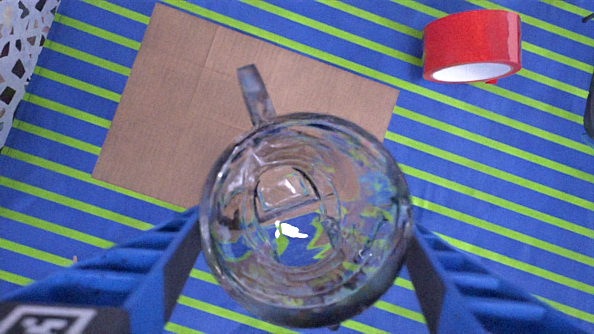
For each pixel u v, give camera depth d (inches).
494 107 20.73
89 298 4.96
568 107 20.99
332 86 20.05
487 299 4.97
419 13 20.67
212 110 19.61
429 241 6.69
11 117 18.90
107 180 19.14
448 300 5.13
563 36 21.14
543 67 21.00
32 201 19.02
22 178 19.03
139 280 4.89
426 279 5.90
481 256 20.36
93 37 19.52
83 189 19.19
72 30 19.47
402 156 20.30
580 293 20.62
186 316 19.27
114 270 5.54
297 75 19.96
